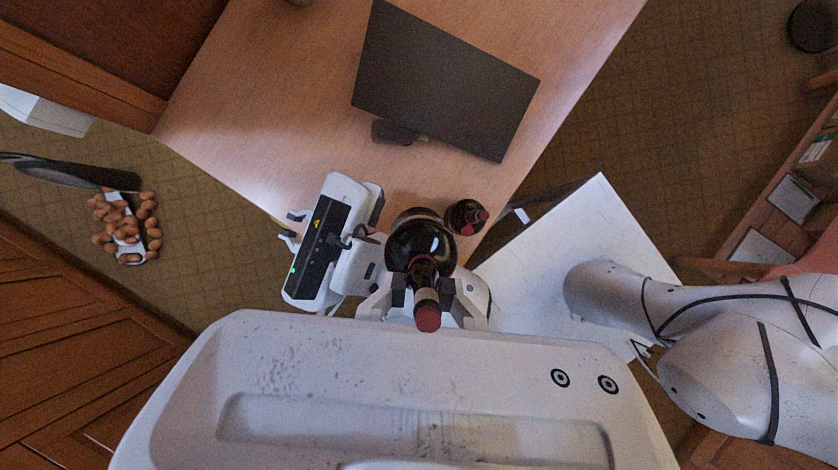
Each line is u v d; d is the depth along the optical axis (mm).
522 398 105
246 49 469
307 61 471
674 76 1317
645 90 1320
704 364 307
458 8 468
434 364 113
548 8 470
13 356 851
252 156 480
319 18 467
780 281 337
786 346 283
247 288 1359
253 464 77
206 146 478
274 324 121
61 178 1145
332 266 349
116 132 1306
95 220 1330
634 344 637
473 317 145
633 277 519
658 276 657
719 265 1154
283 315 126
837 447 244
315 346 114
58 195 1321
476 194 488
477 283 302
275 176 482
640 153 1338
